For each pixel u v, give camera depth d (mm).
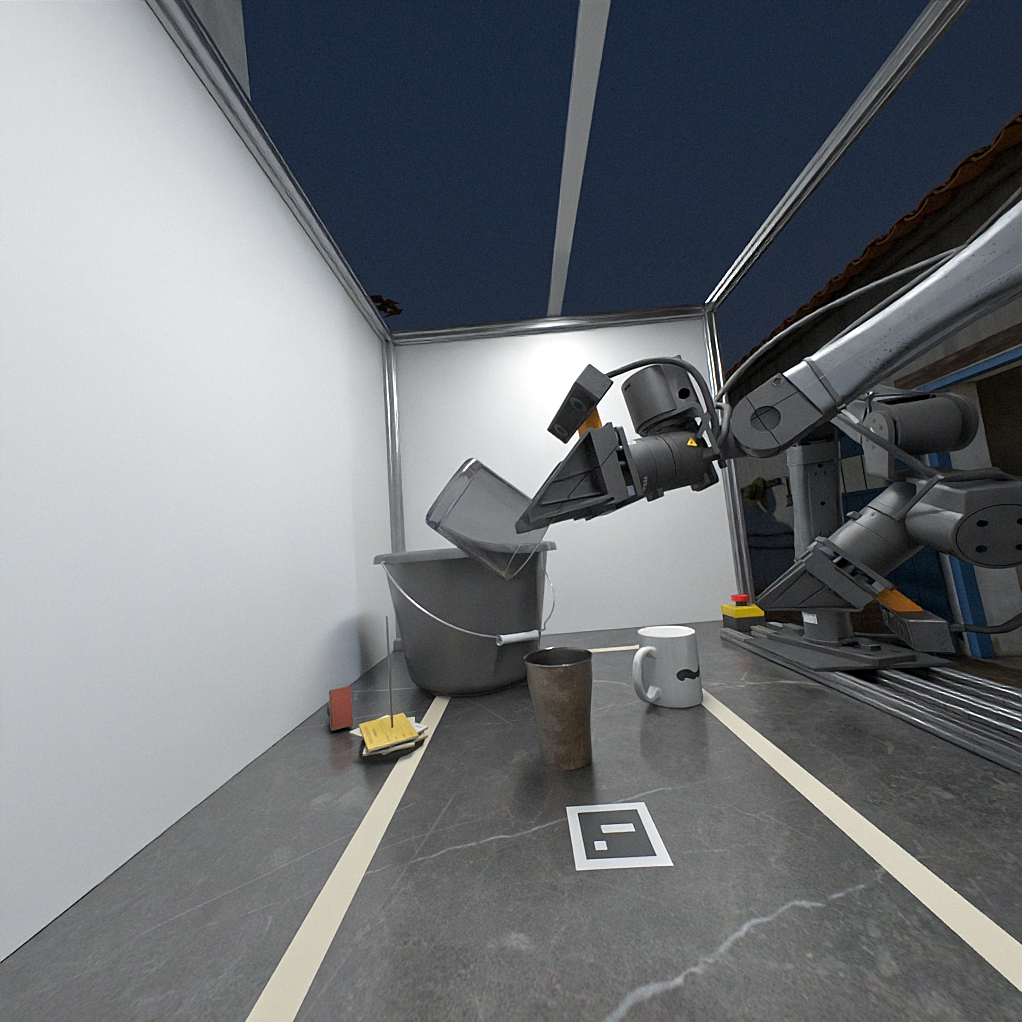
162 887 327
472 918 267
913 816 335
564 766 424
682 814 346
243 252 573
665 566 1108
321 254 817
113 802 351
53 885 313
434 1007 222
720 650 812
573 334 1177
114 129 410
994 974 227
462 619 645
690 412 428
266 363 600
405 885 297
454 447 1153
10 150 327
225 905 301
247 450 541
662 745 460
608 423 367
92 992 257
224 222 542
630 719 533
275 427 609
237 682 490
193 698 428
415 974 238
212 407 486
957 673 573
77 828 327
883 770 394
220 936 278
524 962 238
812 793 364
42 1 366
